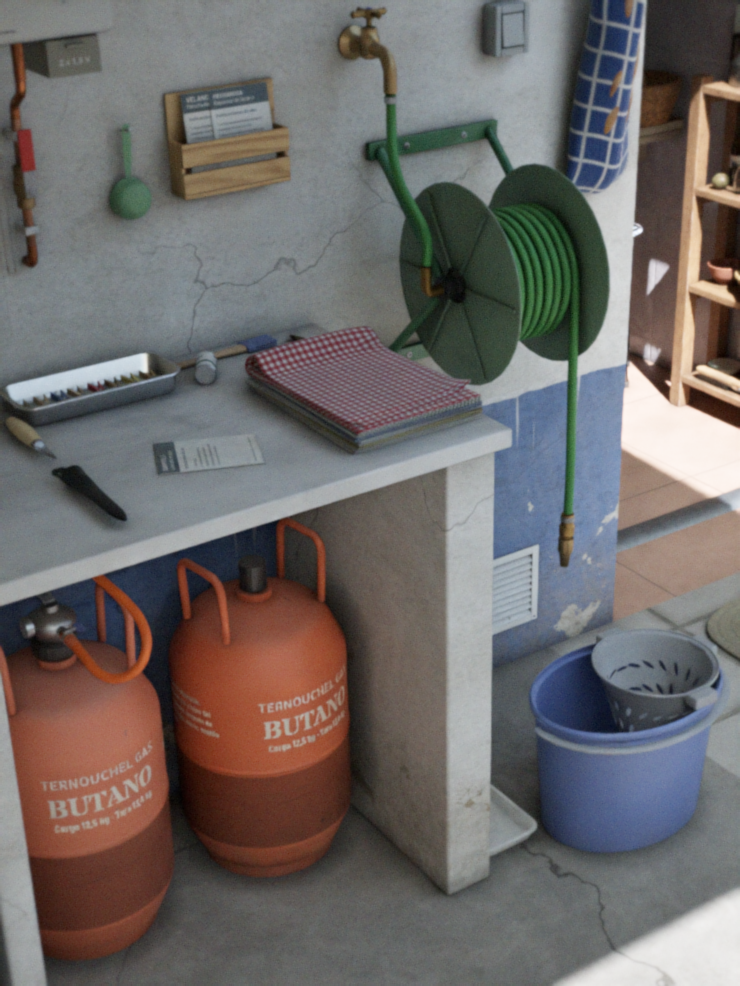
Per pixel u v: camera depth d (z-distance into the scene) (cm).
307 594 264.0
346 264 271.2
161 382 242.6
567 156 289.8
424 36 263.2
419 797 265.5
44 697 237.2
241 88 246.1
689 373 446.2
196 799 266.5
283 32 248.4
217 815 264.3
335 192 264.6
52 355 246.5
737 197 411.8
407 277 271.7
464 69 270.1
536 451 313.1
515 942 256.3
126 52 235.2
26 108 229.9
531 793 291.2
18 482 217.2
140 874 249.8
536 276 255.1
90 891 245.4
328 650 258.0
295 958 254.2
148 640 228.0
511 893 266.8
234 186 248.0
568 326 267.0
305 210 262.6
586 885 268.2
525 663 330.8
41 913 247.2
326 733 261.3
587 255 257.9
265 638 252.5
